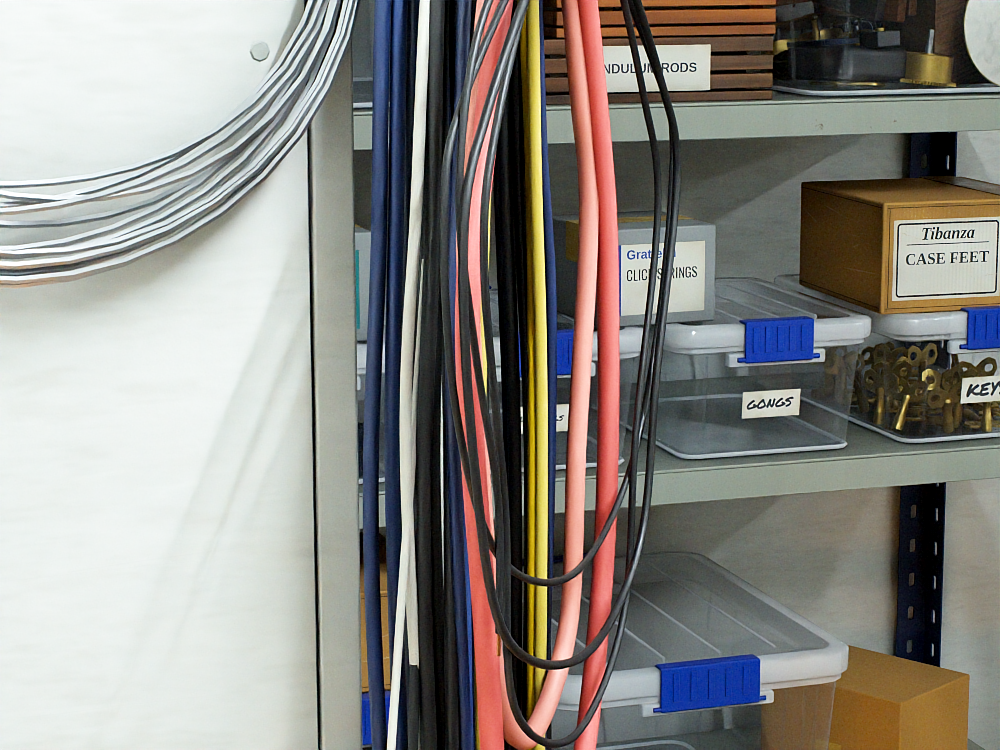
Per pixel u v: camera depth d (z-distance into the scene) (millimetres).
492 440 771
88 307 834
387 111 816
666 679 2059
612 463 914
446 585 828
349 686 887
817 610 2557
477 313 776
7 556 840
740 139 2433
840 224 2177
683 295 2055
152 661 863
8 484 836
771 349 2049
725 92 2008
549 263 888
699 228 2050
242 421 858
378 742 848
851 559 2558
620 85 1982
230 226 844
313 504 872
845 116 2029
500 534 785
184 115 832
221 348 851
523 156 868
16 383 831
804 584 2546
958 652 2620
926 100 2050
